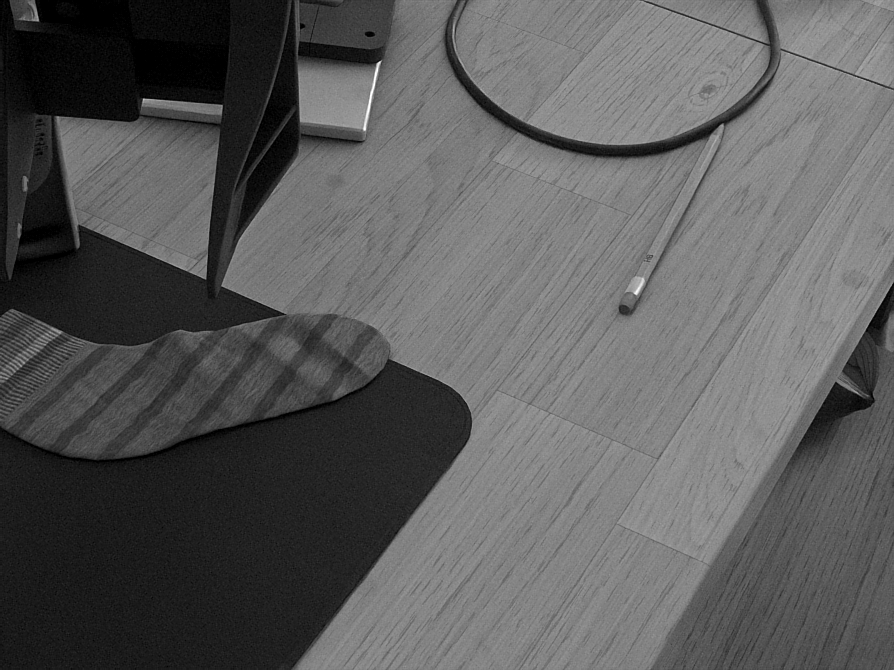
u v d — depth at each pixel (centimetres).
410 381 92.8
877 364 132.2
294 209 102.0
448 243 101.0
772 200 105.8
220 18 70.3
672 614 83.9
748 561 124.9
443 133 107.9
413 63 112.6
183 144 105.3
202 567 83.4
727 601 122.3
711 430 92.4
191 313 95.1
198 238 99.7
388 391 92.2
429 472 88.5
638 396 93.7
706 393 94.2
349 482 87.7
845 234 104.1
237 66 68.9
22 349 92.0
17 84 71.3
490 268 99.8
